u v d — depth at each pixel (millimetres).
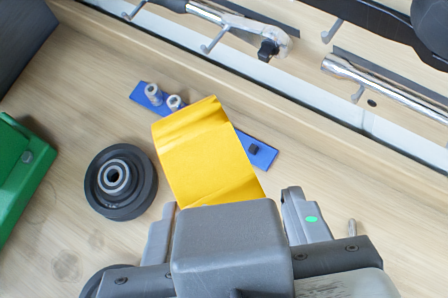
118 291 136
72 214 503
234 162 217
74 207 506
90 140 537
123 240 498
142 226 506
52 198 507
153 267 150
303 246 163
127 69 575
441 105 372
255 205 143
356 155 506
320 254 158
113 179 510
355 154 505
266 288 121
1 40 513
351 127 529
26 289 466
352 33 343
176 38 536
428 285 507
